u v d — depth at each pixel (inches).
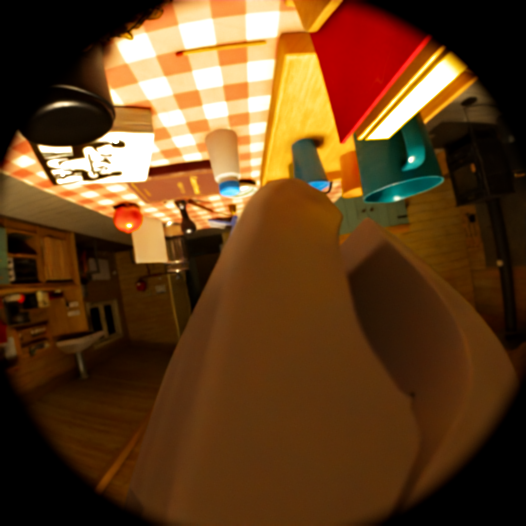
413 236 118.00
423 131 12.48
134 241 29.90
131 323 205.15
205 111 14.45
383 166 12.93
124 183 19.93
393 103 5.85
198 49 9.79
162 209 31.35
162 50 9.46
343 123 7.37
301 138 19.52
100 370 148.34
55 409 97.29
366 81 5.76
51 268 106.29
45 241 106.38
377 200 16.63
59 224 107.22
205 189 25.17
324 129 18.63
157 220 35.10
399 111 6.26
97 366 153.35
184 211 28.59
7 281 79.11
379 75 5.23
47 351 115.81
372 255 2.92
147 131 12.93
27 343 103.59
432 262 118.07
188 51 9.76
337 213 2.53
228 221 44.93
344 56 6.35
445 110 68.51
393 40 4.40
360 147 14.16
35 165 14.96
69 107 6.83
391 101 5.76
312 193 2.81
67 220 104.93
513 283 85.18
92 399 113.81
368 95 5.85
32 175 16.02
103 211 27.39
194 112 14.32
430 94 5.52
